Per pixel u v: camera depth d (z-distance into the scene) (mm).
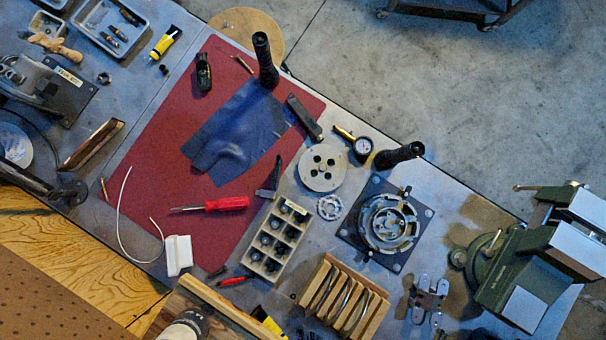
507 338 774
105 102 836
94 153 814
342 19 1813
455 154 1730
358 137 800
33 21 838
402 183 814
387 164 750
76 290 595
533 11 1820
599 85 1773
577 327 1634
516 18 1815
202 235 796
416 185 814
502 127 1746
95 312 535
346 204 808
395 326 776
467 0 1686
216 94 835
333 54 1790
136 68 846
